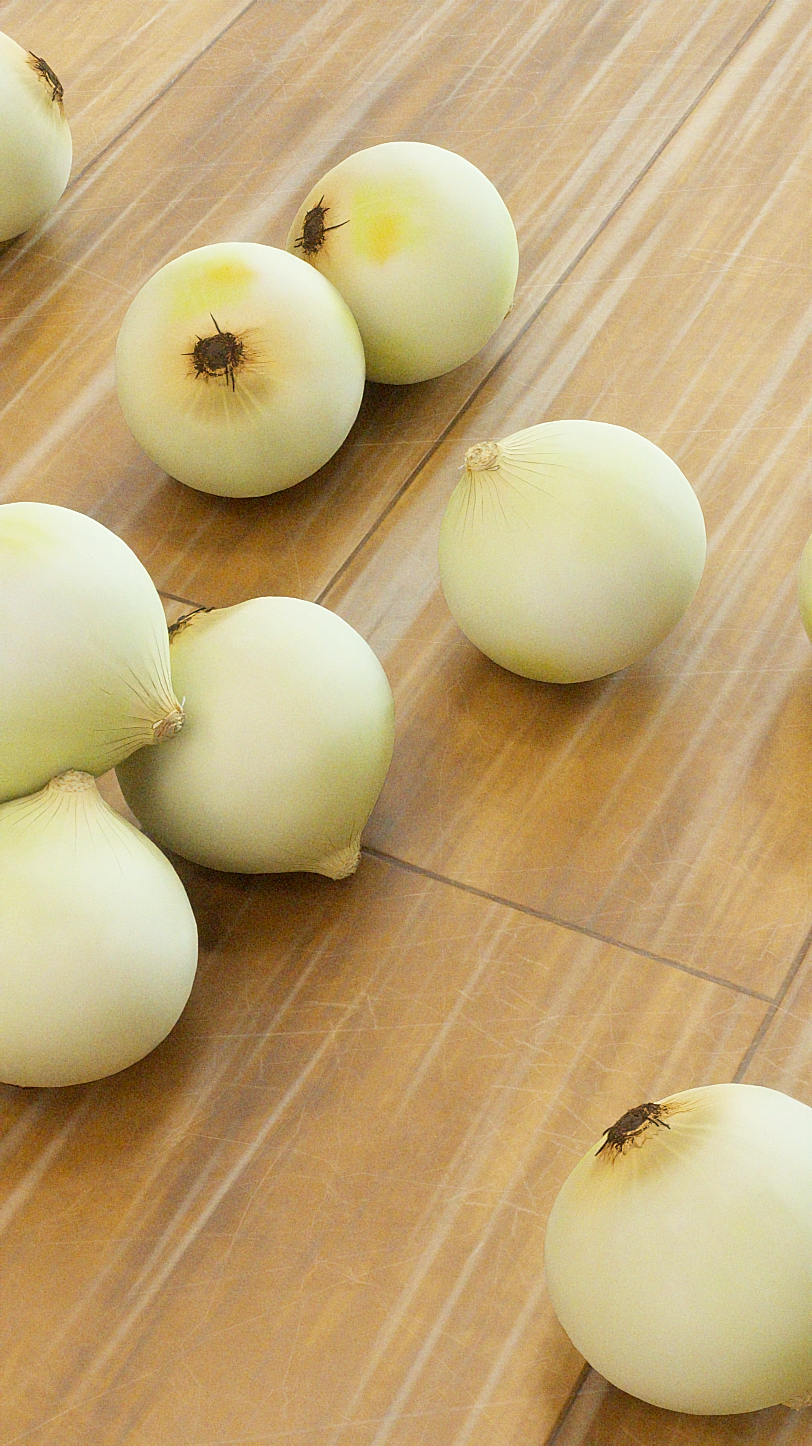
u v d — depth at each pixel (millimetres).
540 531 790
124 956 693
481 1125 727
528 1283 693
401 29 1096
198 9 1107
